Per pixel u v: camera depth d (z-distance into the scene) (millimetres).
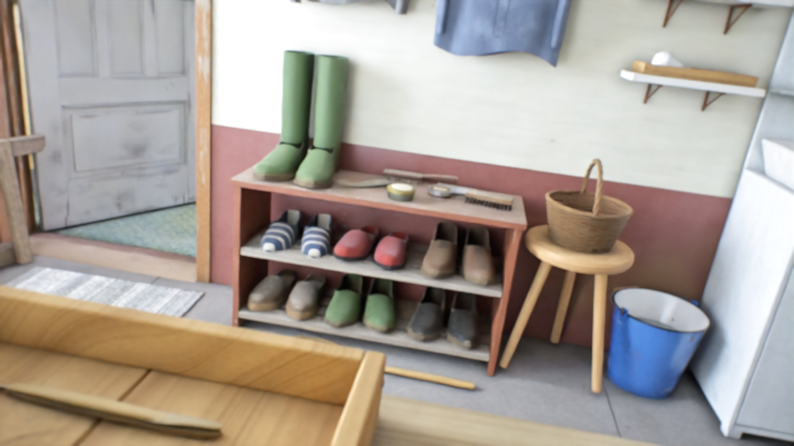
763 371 1582
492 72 1822
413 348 1932
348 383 323
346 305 1892
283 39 1882
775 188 1593
